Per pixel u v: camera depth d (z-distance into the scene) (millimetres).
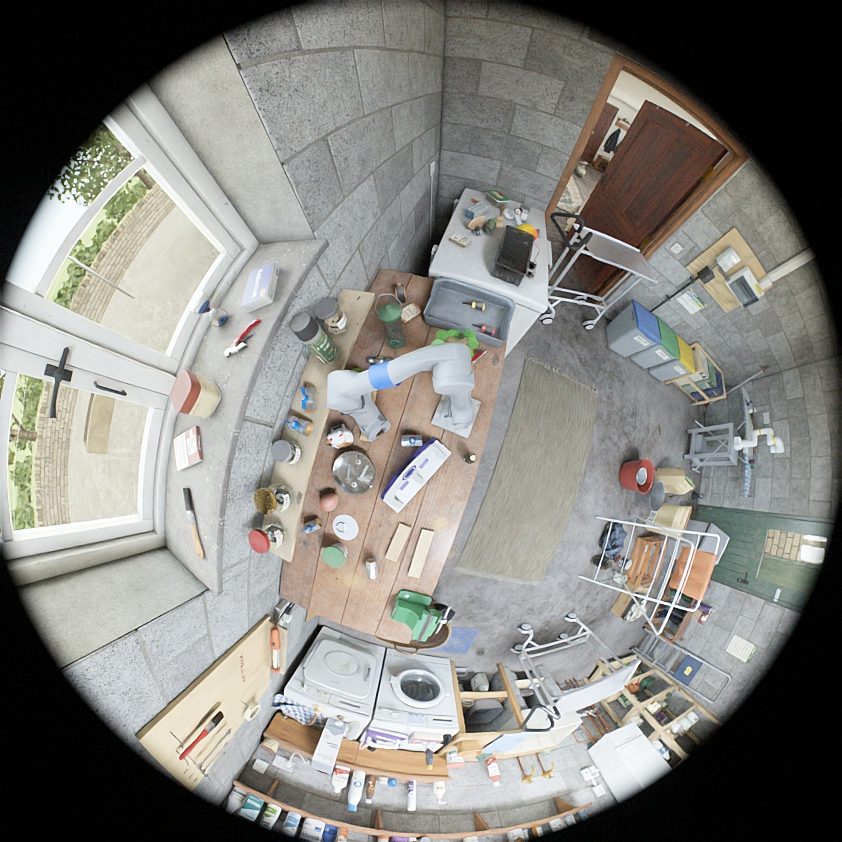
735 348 780
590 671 1229
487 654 1416
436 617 627
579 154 531
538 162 719
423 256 1628
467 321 889
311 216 399
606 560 1369
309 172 294
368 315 910
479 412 844
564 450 1662
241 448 478
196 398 345
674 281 893
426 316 822
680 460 1583
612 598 1418
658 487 1406
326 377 674
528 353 1786
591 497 1605
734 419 1069
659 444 1629
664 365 1476
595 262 1547
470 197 1070
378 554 784
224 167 189
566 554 1545
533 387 1741
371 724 614
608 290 1520
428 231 1469
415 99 339
